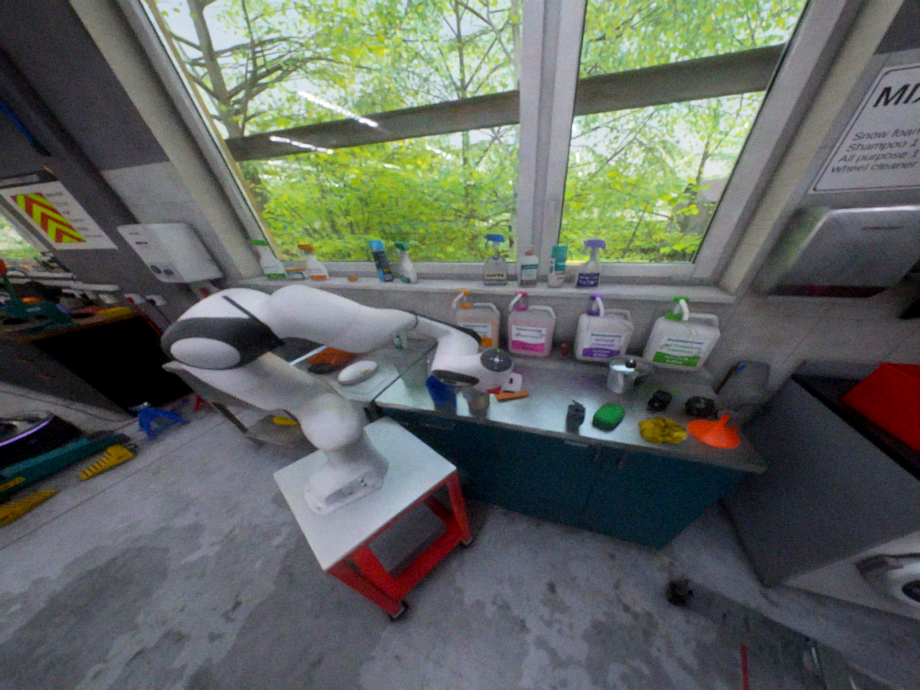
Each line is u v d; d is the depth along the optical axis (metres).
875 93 0.636
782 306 0.958
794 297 0.872
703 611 0.862
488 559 1.180
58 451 1.730
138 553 1.254
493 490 1.268
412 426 1.109
